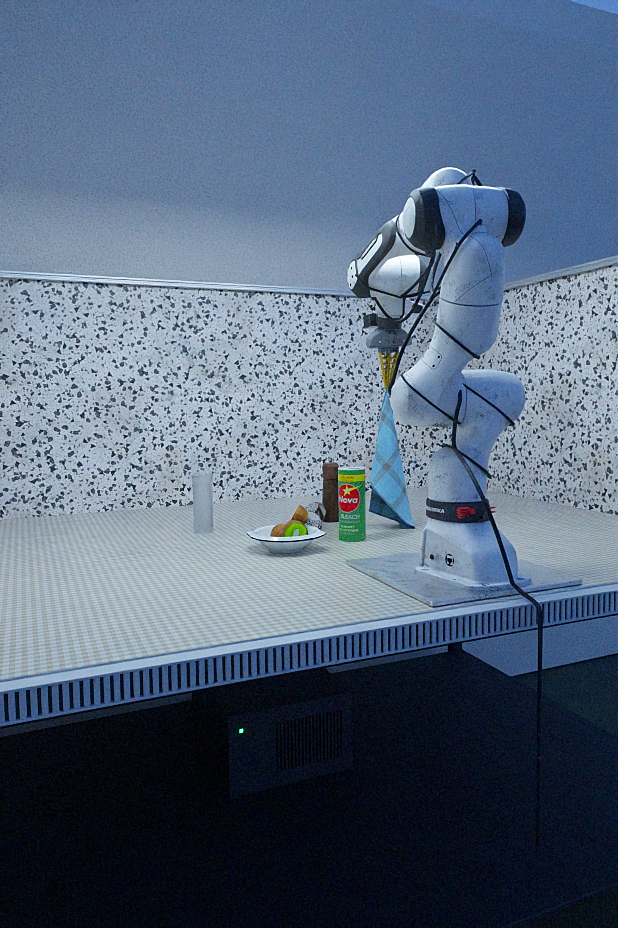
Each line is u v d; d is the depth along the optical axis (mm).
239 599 1190
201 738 1965
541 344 2210
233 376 2290
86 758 1910
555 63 2832
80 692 878
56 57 2075
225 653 947
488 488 2497
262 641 992
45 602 1192
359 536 1637
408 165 2591
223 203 2314
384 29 2508
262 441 2348
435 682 2375
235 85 2301
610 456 1973
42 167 2081
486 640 2917
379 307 1673
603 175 2983
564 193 2904
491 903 1348
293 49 2374
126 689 898
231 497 2320
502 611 1135
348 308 2437
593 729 2033
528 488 2299
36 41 2051
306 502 2283
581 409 2066
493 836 1549
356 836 1554
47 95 2073
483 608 1130
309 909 1338
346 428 2470
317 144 2436
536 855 1485
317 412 2421
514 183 2796
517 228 1208
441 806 1662
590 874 1427
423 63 2584
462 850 1503
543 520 1896
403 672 2464
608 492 1986
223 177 2308
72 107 2103
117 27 2139
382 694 2285
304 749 1774
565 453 2135
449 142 2656
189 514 2080
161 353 2191
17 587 1292
